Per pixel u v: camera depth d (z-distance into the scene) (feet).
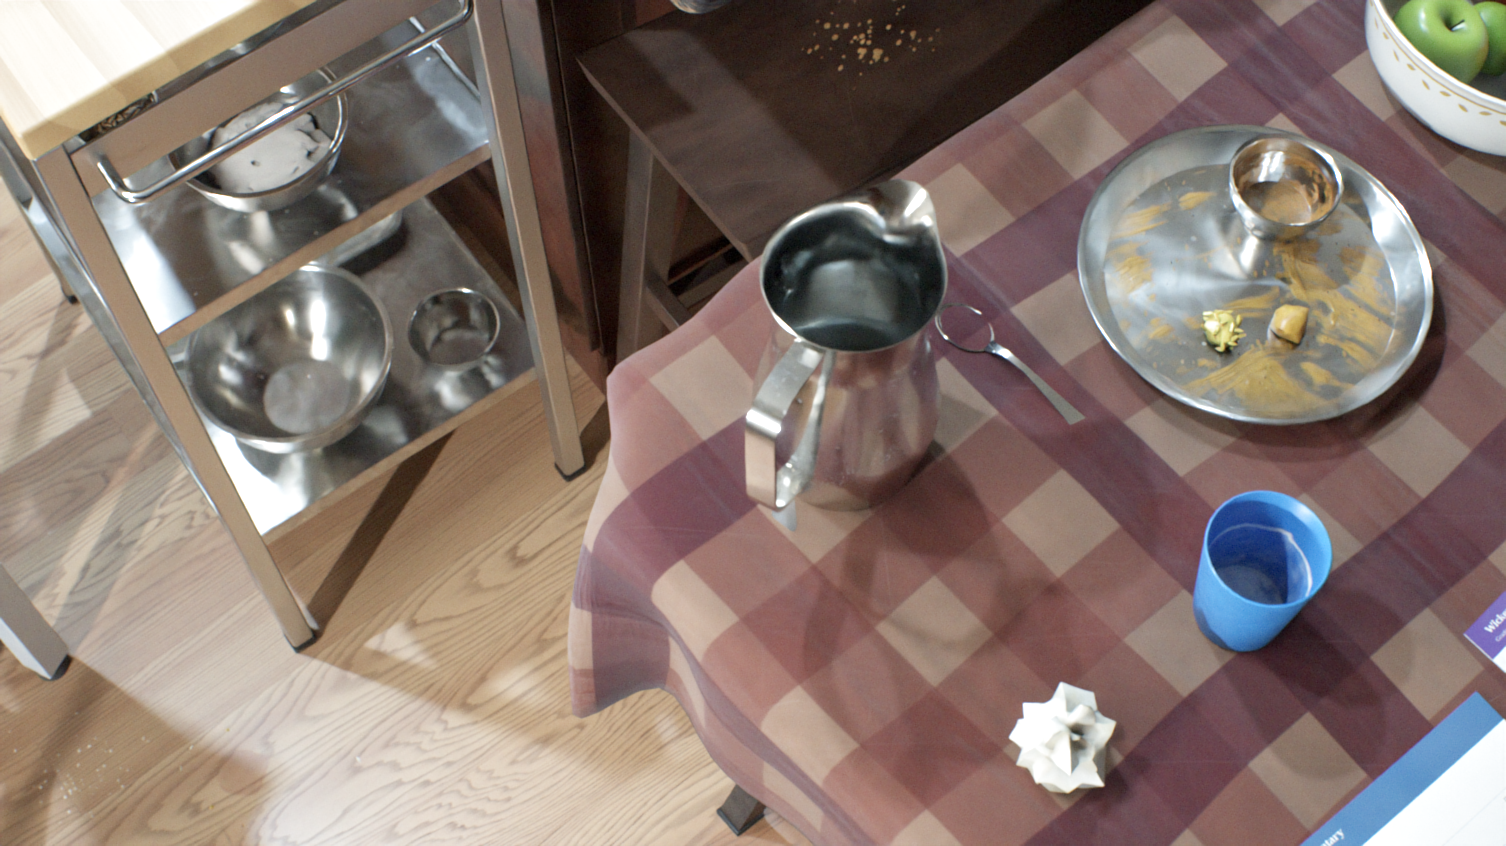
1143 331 4.244
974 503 4.058
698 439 4.113
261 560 5.973
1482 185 4.441
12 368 7.104
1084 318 4.261
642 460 4.082
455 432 6.962
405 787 6.348
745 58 5.174
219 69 4.289
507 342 6.366
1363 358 4.211
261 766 6.380
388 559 6.732
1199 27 4.629
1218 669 3.886
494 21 4.759
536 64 5.389
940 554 4.008
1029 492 4.059
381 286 6.472
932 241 3.597
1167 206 4.399
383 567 6.718
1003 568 3.991
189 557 6.738
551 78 5.380
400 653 6.569
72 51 4.136
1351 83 4.578
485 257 7.308
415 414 6.244
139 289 5.072
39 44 4.148
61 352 7.134
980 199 4.402
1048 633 3.926
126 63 4.116
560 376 6.276
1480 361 4.216
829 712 3.832
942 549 4.014
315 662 6.554
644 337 6.401
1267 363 4.206
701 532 4.023
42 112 4.058
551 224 6.180
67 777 6.358
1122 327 4.249
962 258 4.326
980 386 4.184
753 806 6.048
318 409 6.244
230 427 5.900
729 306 4.270
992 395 4.174
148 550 6.751
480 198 6.776
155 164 5.263
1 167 6.469
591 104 5.583
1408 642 3.908
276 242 5.135
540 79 5.434
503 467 6.896
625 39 5.178
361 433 6.213
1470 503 4.050
